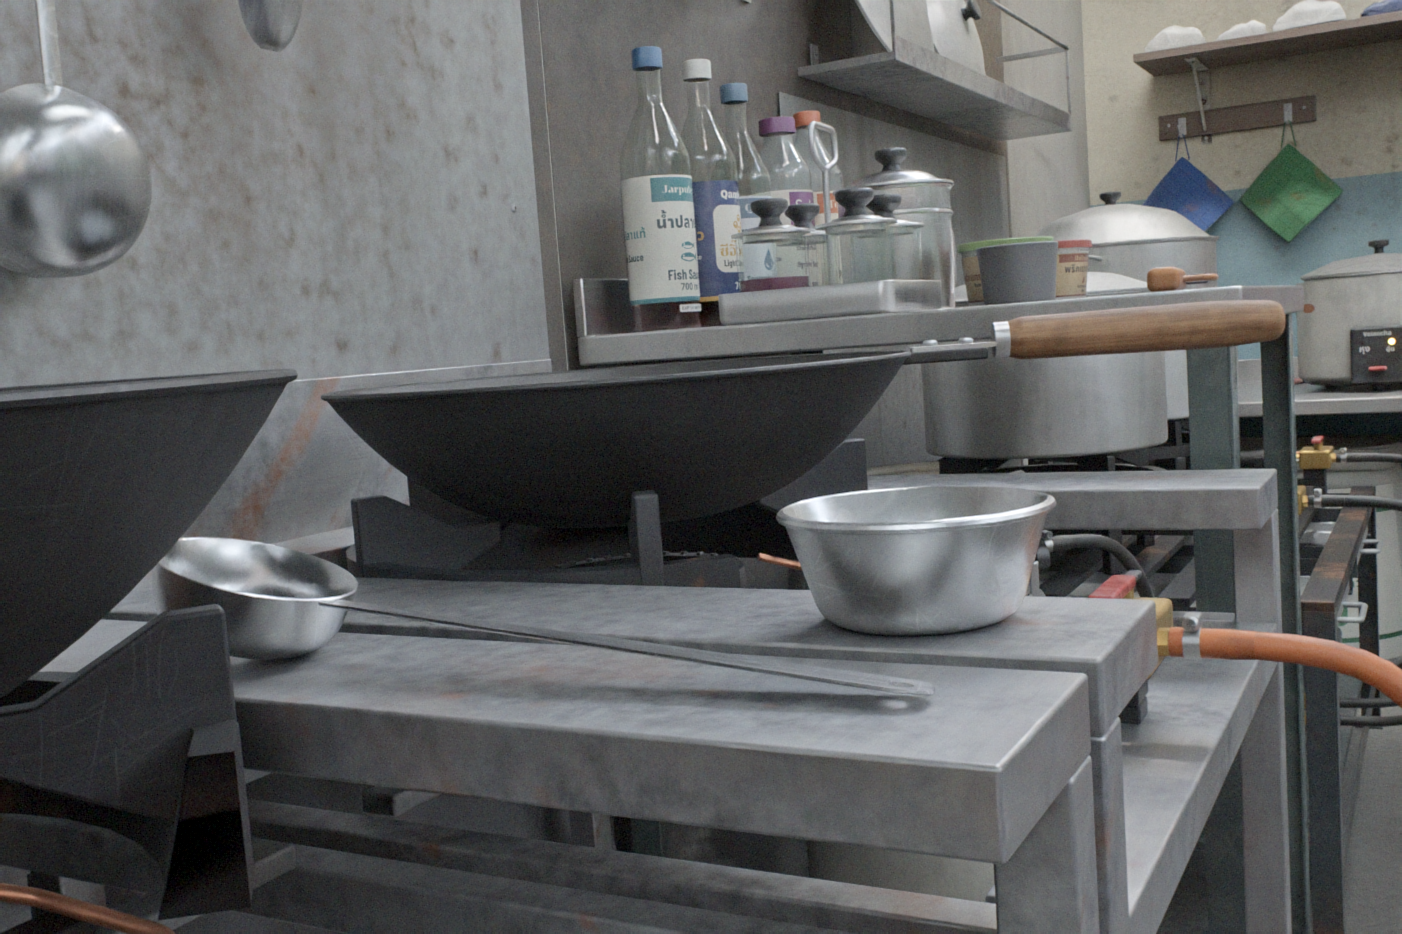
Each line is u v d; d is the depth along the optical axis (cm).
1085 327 90.6
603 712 48.0
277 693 54.4
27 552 33.9
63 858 74.8
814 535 56.0
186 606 57.1
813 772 42.1
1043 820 47.0
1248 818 103.7
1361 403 265.9
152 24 96.3
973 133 265.3
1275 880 103.3
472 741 48.5
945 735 42.5
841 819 41.8
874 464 215.5
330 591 64.3
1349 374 281.1
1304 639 74.7
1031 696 46.1
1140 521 97.1
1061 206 325.5
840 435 87.8
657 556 76.0
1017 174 292.4
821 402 81.5
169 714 48.3
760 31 183.2
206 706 48.8
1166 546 208.6
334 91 112.0
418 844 68.1
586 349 140.6
